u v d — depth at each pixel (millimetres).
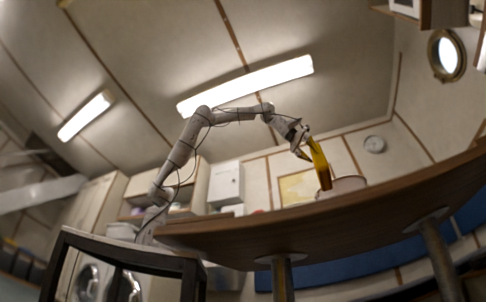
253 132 1992
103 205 1863
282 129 793
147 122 1853
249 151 2212
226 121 888
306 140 731
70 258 1444
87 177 2677
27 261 1264
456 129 786
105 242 394
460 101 692
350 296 949
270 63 1429
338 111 1775
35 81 1277
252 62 1424
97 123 1819
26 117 1609
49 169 2454
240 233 379
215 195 1822
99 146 2105
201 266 525
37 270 1354
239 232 374
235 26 1205
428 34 765
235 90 1492
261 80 1427
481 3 179
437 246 368
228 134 2009
